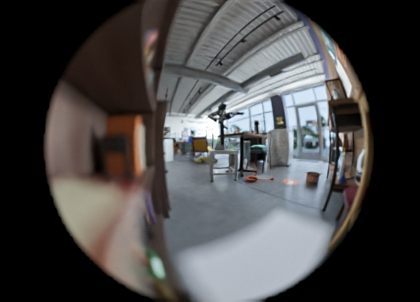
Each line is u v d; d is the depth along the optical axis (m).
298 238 0.080
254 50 1.553
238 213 0.673
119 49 0.078
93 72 0.087
